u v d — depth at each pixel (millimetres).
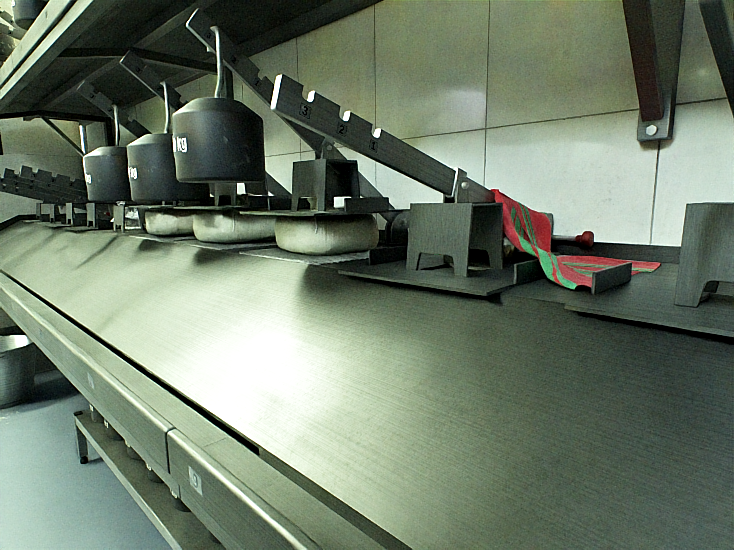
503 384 378
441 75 923
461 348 431
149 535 1388
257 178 671
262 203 965
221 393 513
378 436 383
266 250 862
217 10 1101
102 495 1578
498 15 824
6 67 1404
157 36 1183
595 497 282
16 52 1277
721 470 269
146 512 1225
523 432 336
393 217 963
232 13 1120
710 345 338
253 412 466
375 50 1037
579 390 347
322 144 810
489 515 297
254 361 541
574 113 753
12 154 2492
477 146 886
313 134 796
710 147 633
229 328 628
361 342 494
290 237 789
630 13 558
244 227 965
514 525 286
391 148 497
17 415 2175
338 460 378
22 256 1596
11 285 1326
